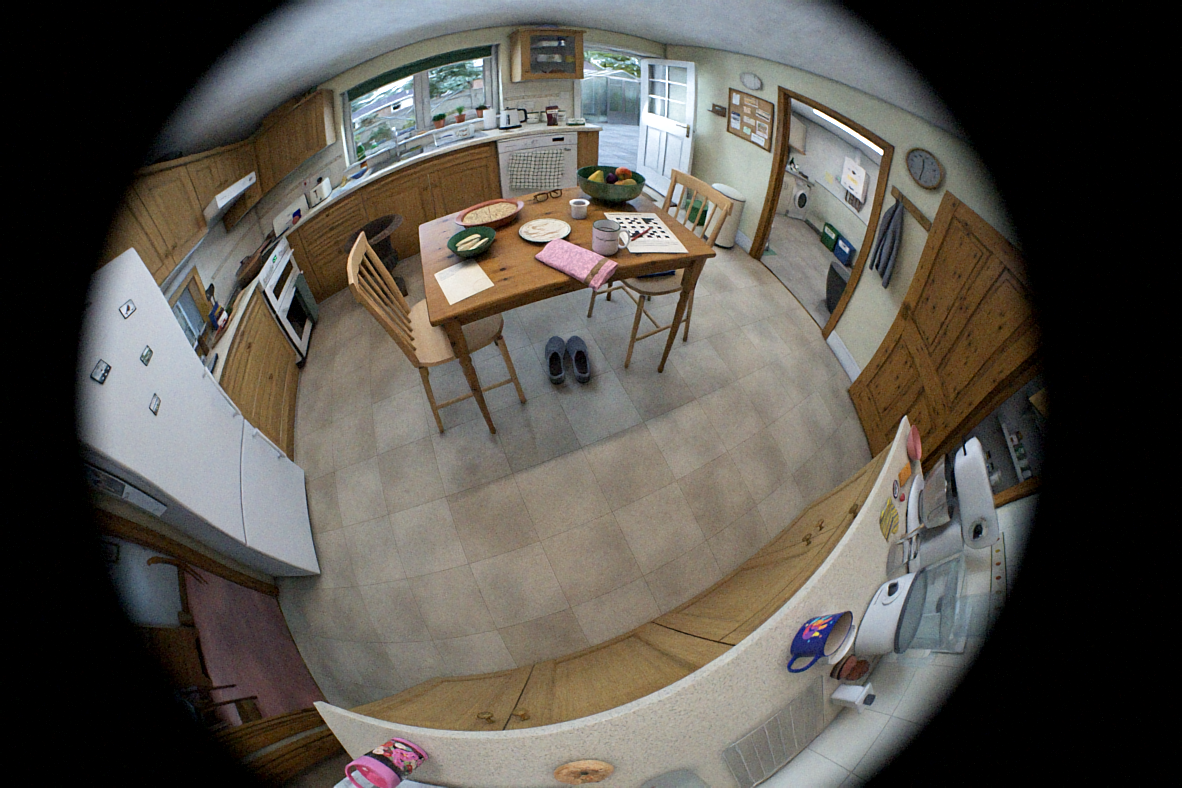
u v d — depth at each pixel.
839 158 1.405
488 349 1.710
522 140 1.666
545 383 1.597
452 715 0.343
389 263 1.694
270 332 1.216
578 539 1.228
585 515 1.278
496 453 1.418
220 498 0.436
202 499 0.297
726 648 0.361
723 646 0.378
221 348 0.653
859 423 1.431
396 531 1.219
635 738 0.198
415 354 1.129
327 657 0.733
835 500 0.736
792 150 2.335
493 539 1.226
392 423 1.491
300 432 1.453
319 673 0.613
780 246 2.497
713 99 1.335
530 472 1.374
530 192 2.107
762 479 1.316
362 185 1.404
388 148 1.550
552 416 1.507
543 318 1.816
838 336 1.648
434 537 1.218
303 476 1.260
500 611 1.066
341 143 1.208
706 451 1.404
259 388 1.038
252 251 1.209
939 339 0.391
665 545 1.199
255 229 1.140
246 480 0.692
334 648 0.796
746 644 0.283
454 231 1.043
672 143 2.168
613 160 3.517
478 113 1.684
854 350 1.510
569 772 0.134
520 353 1.691
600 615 1.058
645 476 1.357
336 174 1.481
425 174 1.643
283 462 1.089
